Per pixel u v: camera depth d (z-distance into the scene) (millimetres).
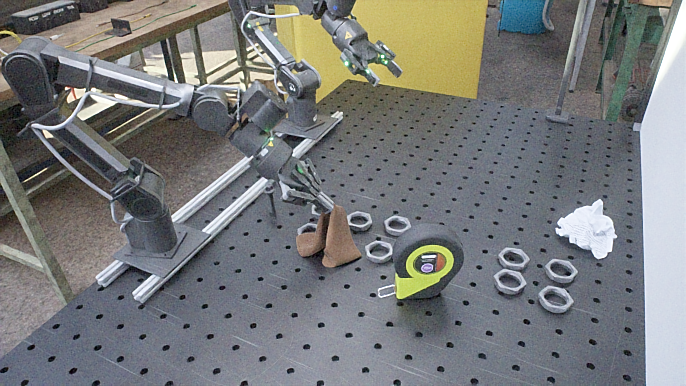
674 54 1127
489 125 1420
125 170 850
